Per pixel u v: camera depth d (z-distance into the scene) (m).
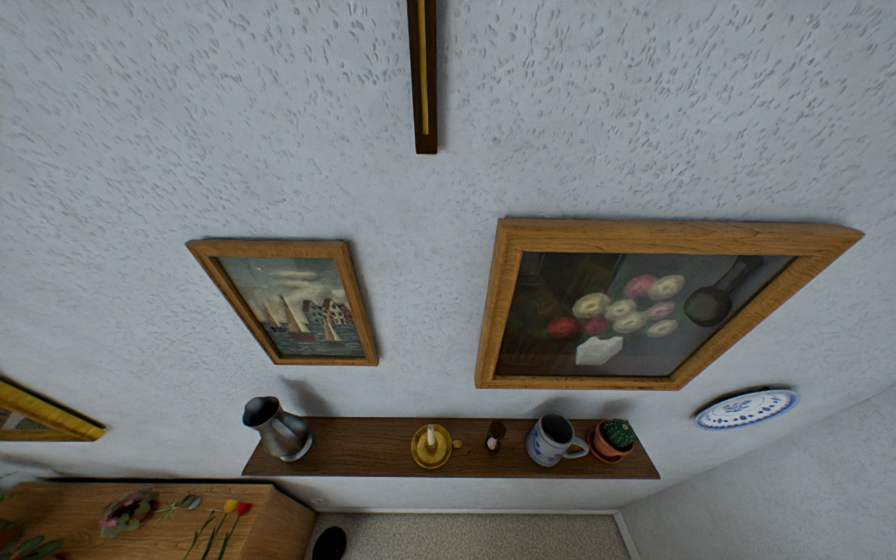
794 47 0.238
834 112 0.270
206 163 0.305
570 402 0.693
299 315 0.454
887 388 0.639
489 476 0.640
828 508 0.740
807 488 0.783
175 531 1.030
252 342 0.527
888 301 0.447
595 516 1.650
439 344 0.530
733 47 0.238
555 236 0.325
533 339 0.472
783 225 0.334
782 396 0.635
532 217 0.348
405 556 1.487
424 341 0.523
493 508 1.606
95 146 0.293
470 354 0.552
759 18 0.226
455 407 0.714
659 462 1.018
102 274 0.414
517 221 0.330
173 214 0.347
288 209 0.342
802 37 0.234
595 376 0.554
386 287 0.430
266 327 0.476
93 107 0.269
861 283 0.421
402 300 0.449
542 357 0.509
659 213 0.343
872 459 0.665
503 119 0.275
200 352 0.551
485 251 0.383
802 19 0.226
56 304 0.458
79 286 0.430
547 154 0.297
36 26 0.231
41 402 0.674
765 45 0.237
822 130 0.281
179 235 0.367
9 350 0.548
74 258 0.394
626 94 0.261
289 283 0.407
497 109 0.269
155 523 1.049
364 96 0.263
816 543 0.763
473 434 0.720
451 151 0.296
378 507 1.600
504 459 0.669
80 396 0.680
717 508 1.039
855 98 0.262
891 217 0.346
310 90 0.260
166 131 0.283
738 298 0.405
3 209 0.343
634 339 0.472
